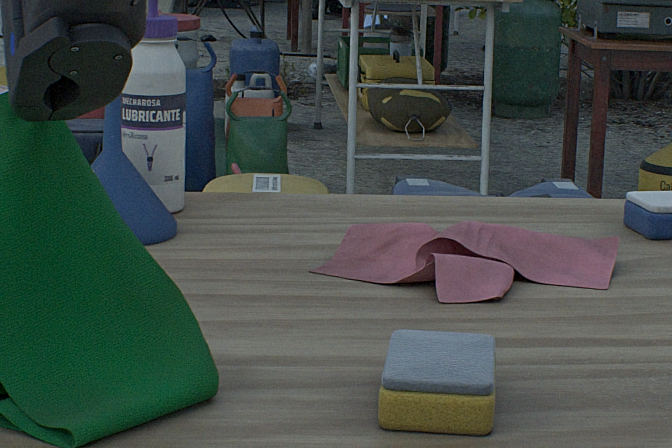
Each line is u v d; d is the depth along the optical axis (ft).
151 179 4.669
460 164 19.072
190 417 3.013
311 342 3.517
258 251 4.320
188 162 16.193
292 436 2.933
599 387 3.266
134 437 2.896
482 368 3.031
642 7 15.185
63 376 3.023
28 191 2.979
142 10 2.668
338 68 20.508
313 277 4.069
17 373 2.983
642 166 15.911
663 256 4.414
